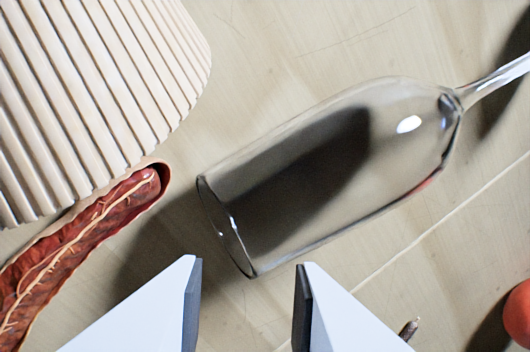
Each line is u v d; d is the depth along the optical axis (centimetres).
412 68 36.4
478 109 40.7
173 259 35.5
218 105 31.8
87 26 17.3
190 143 32.2
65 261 30.5
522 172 46.3
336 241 40.9
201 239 35.7
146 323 13.2
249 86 32.1
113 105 18.1
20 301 30.4
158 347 12.0
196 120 31.7
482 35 37.6
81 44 17.3
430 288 48.5
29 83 16.8
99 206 29.7
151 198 30.9
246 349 42.2
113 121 18.0
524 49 39.9
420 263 46.3
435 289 48.8
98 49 17.5
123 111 18.2
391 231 42.9
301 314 16.7
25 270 29.9
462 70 38.3
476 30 37.2
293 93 33.5
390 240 43.4
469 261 49.0
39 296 30.9
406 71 36.3
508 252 50.9
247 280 39.0
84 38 17.3
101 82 17.8
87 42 17.3
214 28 29.6
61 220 29.7
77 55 17.2
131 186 29.9
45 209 18.1
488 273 51.1
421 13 34.7
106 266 33.7
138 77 18.5
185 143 32.0
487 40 38.0
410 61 36.1
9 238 30.3
